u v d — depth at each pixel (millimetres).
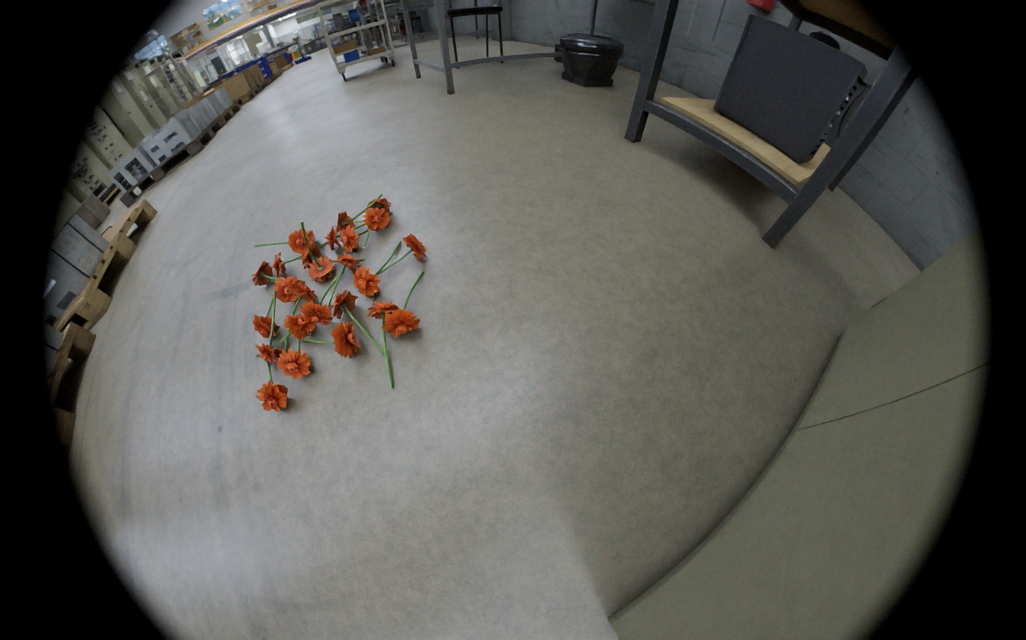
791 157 586
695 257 591
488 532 332
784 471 277
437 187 723
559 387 441
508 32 2614
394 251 583
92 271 488
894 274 623
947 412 88
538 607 275
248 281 571
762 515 238
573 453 389
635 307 518
